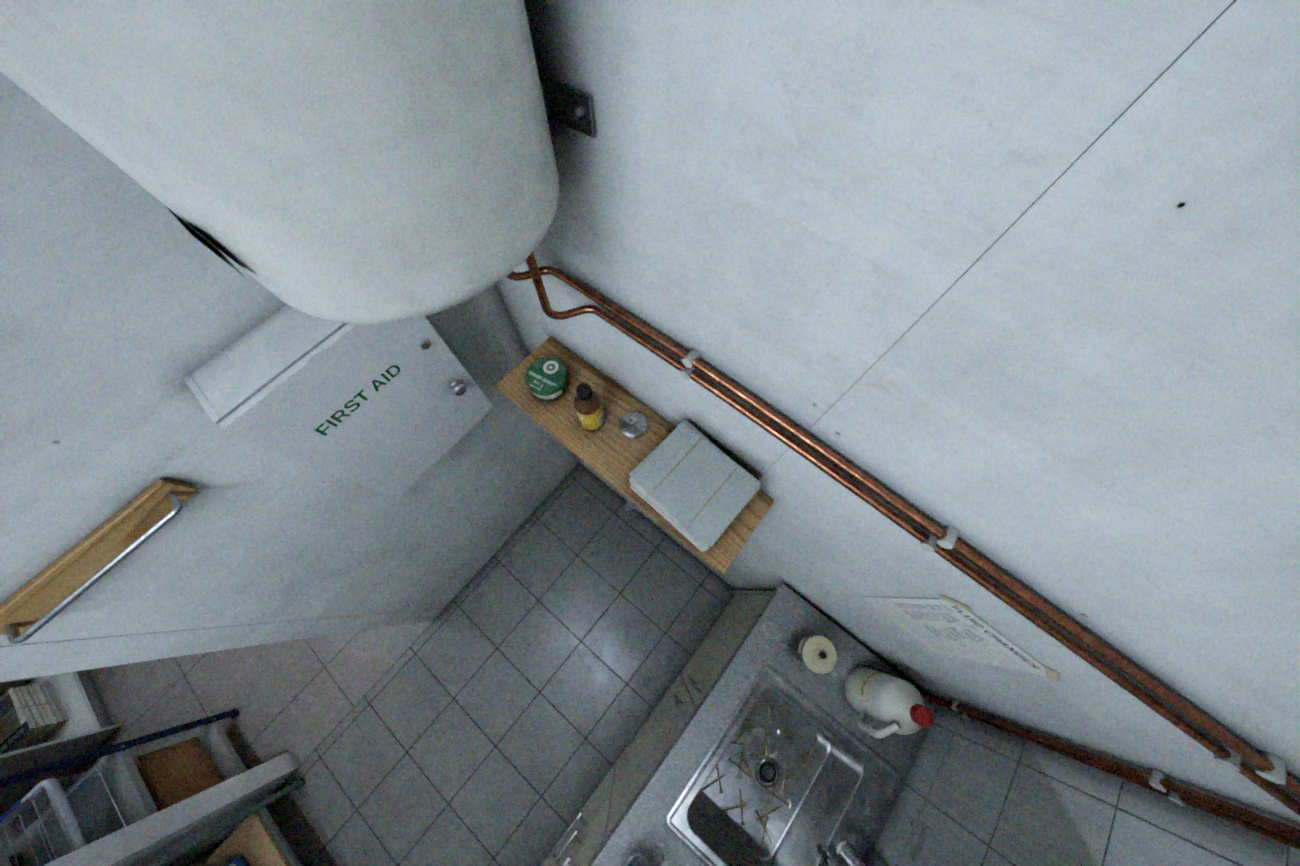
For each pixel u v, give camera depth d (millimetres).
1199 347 199
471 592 2037
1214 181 156
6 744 1508
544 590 2046
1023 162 197
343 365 610
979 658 688
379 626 1528
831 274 334
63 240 381
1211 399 210
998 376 295
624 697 1842
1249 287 170
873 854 927
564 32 319
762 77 252
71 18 137
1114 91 158
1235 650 313
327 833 1590
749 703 1080
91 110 170
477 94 238
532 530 2177
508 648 1926
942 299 283
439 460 1212
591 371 922
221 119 178
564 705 1824
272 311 593
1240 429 210
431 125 227
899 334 331
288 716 1774
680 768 1016
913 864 827
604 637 1954
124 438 525
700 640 1950
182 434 586
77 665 644
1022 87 177
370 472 803
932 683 998
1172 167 162
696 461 728
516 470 1711
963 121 201
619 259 533
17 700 1580
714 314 488
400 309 323
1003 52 172
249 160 197
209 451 635
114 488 549
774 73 245
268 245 249
